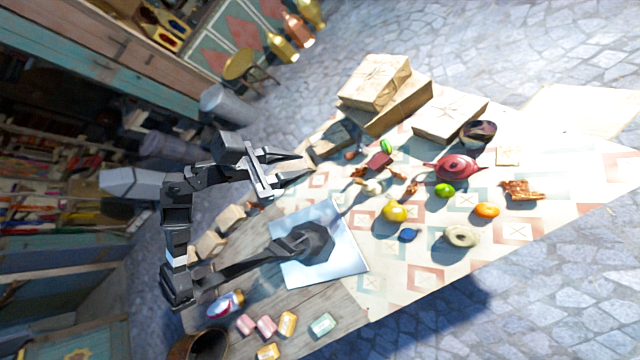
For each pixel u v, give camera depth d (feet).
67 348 7.412
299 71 7.587
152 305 8.472
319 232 2.449
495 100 4.164
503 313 3.326
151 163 12.507
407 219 2.055
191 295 1.288
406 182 2.153
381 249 2.106
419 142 2.193
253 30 7.415
